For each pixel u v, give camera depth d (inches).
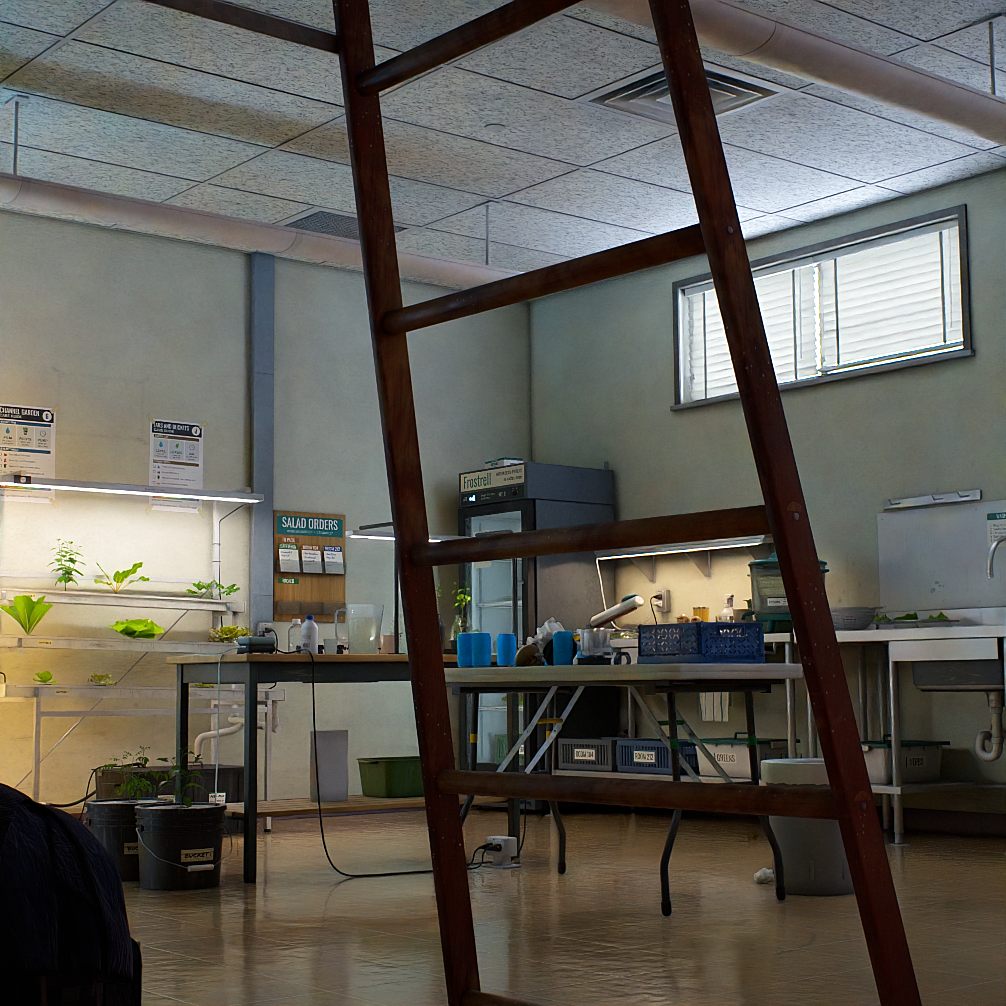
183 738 248.72
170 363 333.19
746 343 66.25
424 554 83.24
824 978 152.65
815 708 65.96
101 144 276.86
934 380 303.55
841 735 65.91
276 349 349.15
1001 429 291.94
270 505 342.87
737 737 335.66
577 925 187.50
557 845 280.22
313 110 261.40
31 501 312.25
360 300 363.81
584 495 360.38
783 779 213.41
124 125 267.56
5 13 222.73
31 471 312.67
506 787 81.17
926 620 286.97
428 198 309.36
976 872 235.32
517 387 389.95
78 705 314.64
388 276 83.26
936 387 303.12
